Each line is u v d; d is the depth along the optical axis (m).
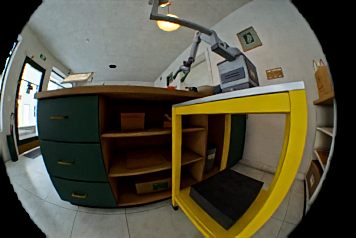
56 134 0.295
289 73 0.388
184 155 0.799
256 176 0.683
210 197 0.358
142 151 0.851
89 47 1.604
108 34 1.411
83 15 0.594
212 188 0.428
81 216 0.244
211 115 1.148
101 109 0.471
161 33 1.691
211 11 0.909
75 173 0.334
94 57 2.130
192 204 0.409
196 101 0.339
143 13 1.054
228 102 0.215
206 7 0.843
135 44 2.015
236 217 0.179
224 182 0.456
